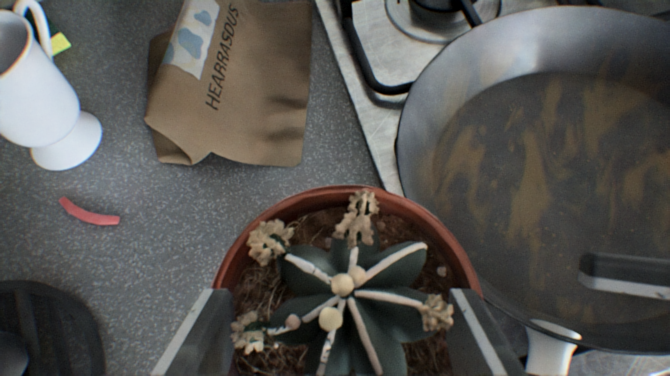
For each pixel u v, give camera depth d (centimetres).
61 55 54.3
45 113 41.6
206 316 14.3
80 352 39.5
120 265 42.6
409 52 50.1
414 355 18.5
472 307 14.8
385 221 20.0
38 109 40.9
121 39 54.7
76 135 47.1
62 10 57.5
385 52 50.3
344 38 51.5
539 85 41.3
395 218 20.0
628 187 36.6
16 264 43.3
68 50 54.6
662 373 35.2
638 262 13.4
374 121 46.6
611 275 13.6
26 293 40.4
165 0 57.0
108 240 43.7
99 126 49.2
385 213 20.2
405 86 46.1
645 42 38.7
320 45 52.2
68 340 40.0
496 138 39.3
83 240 43.9
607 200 36.3
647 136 38.4
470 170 38.2
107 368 38.7
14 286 40.5
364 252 15.2
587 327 31.5
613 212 35.8
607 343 28.4
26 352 38.0
